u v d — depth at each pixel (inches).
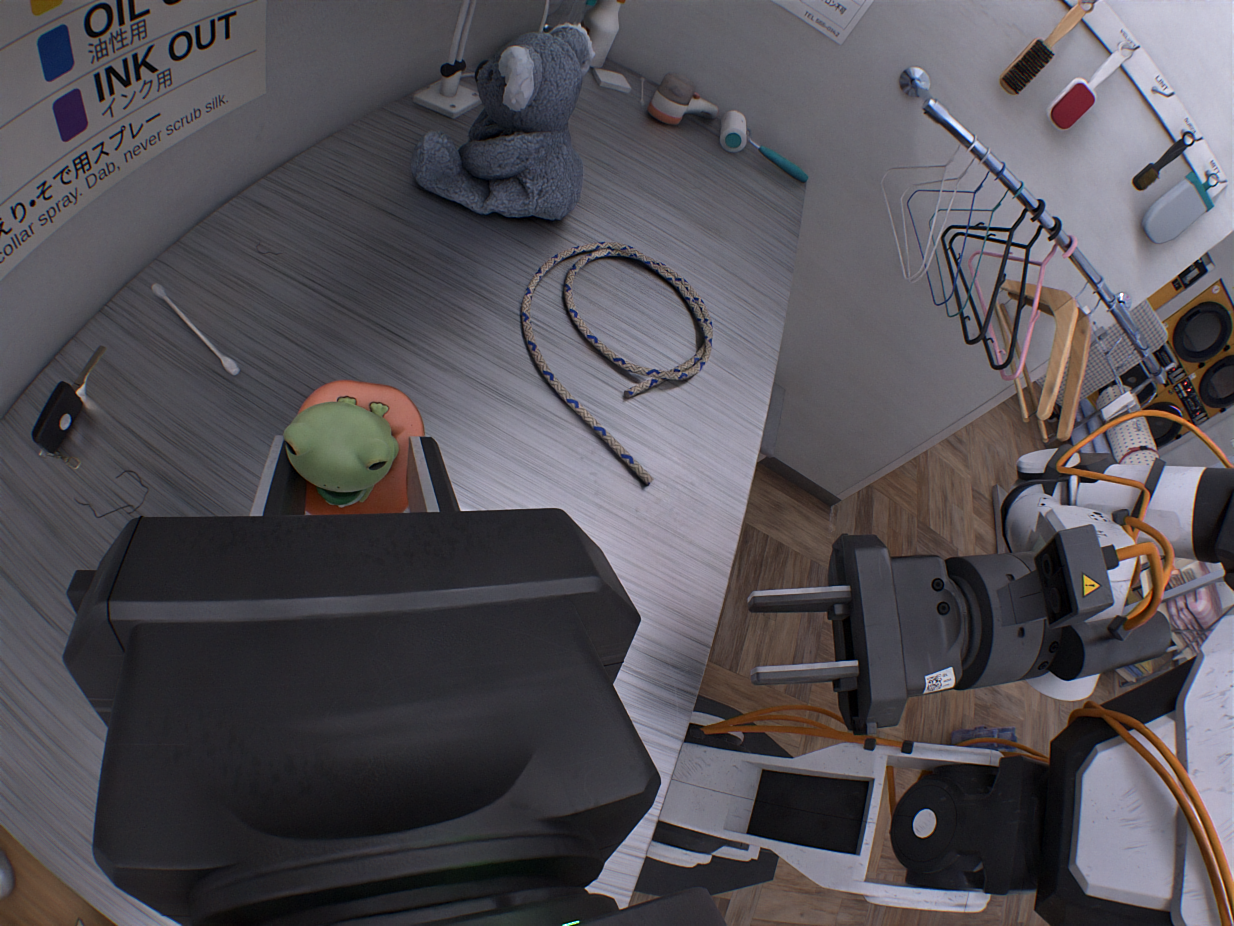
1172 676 9.50
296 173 16.97
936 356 45.13
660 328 20.59
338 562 3.17
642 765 2.67
